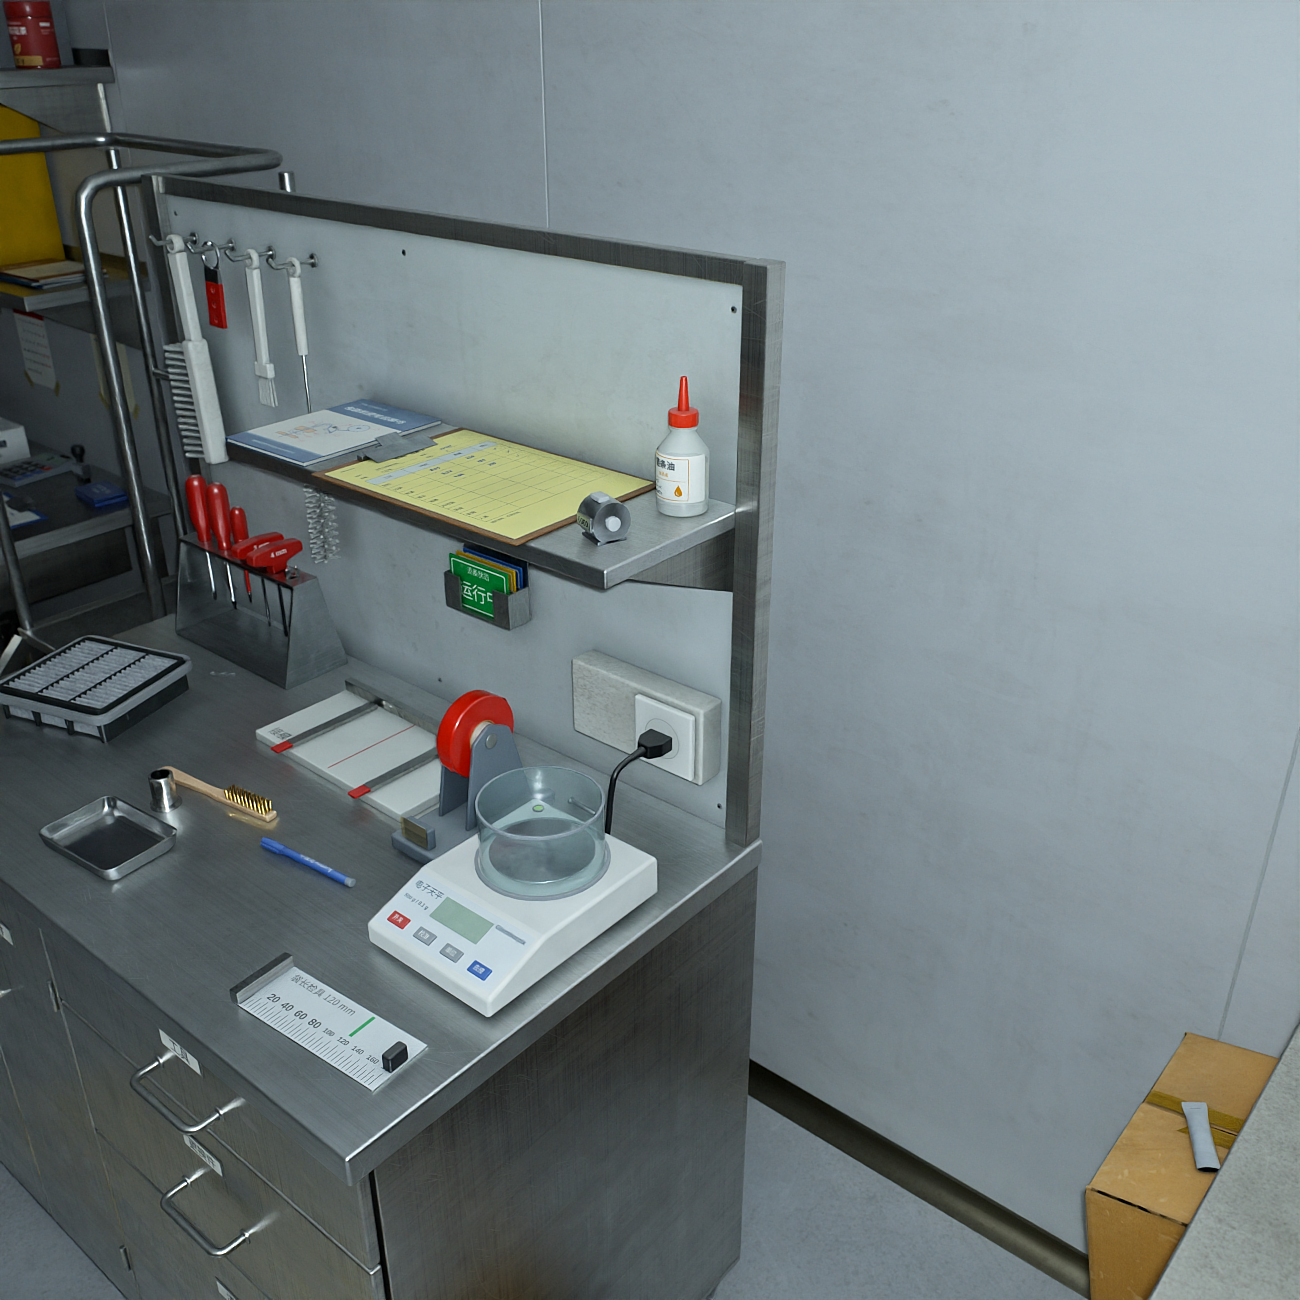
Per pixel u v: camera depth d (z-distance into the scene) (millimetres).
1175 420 1434
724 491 1350
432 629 1775
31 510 2781
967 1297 1939
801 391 1743
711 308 1278
